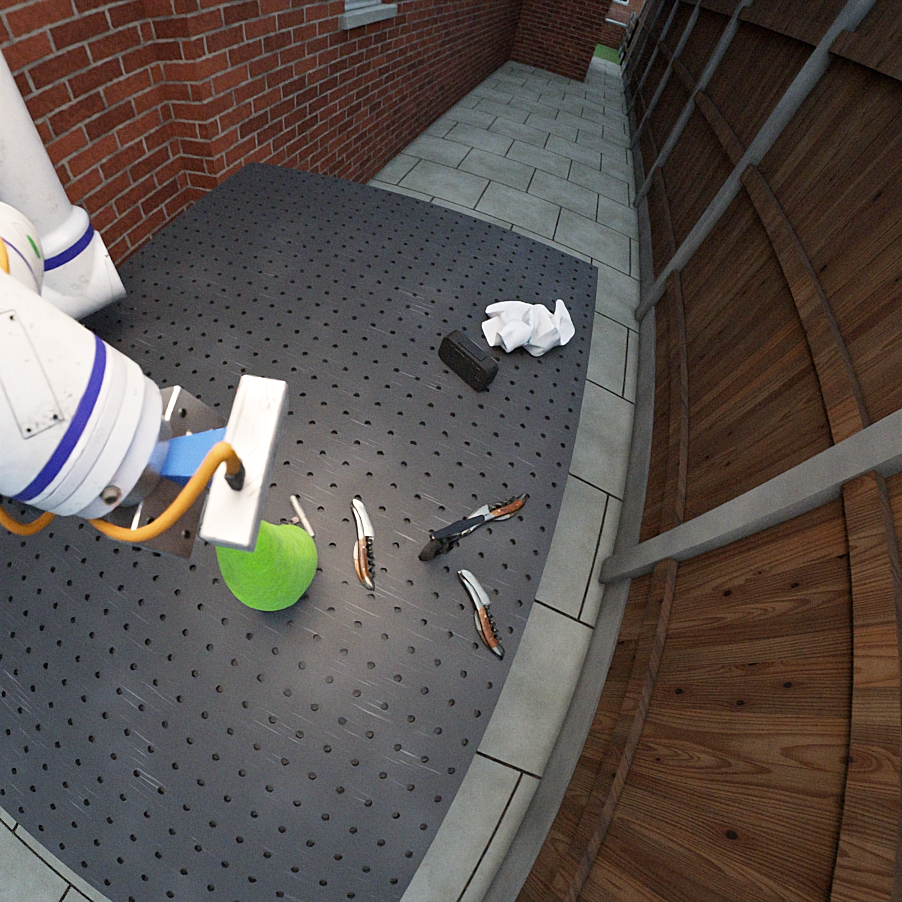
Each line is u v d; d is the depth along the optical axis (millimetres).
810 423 686
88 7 749
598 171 3002
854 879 238
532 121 3497
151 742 579
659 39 3040
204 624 668
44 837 492
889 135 494
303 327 950
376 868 489
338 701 612
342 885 478
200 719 599
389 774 558
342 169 2269
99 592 690
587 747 1033
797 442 717
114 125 1073
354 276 1030
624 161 3193
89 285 714
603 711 1064
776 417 817
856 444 510
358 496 775
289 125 1612
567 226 2500
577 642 1348
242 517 196
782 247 867
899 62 427
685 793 610
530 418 835
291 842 511
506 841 1054
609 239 2462
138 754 569
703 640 810
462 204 2563
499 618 662
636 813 700
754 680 599
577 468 1662
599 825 757
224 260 1073
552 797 1023
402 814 528
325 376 885
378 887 475
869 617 392
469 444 814
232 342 934
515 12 3989
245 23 1059
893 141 484
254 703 612
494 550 715
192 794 544
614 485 1623
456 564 706
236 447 207
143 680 624
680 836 553
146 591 692
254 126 1428
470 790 1146
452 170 2807
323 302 986
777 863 352
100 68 905
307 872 489
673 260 1719
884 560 398
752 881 369
